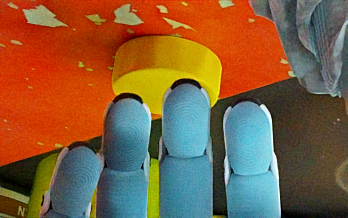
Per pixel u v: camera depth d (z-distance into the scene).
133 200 0.301
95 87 0.394
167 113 0.297
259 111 0.295
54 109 0.418
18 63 0.383
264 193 0.304
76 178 0.279
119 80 0.355
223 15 0.333
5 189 0.522
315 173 0.468
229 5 0.327
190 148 0.303
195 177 0.307
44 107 0.417
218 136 0.443
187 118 0.294
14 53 0.376
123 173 0.299
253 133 0.293
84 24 0.350
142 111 0.290
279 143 0.442
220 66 0.361
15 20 0.353
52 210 0.289
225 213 0.532
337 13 0.262
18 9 0.346
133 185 0.300
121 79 0.354
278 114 0.416
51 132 0.440
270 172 0.306
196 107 0.294
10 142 0.456
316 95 0.396
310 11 0.266
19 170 0.510
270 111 0.414
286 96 0.400
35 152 0.463
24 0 0.340
